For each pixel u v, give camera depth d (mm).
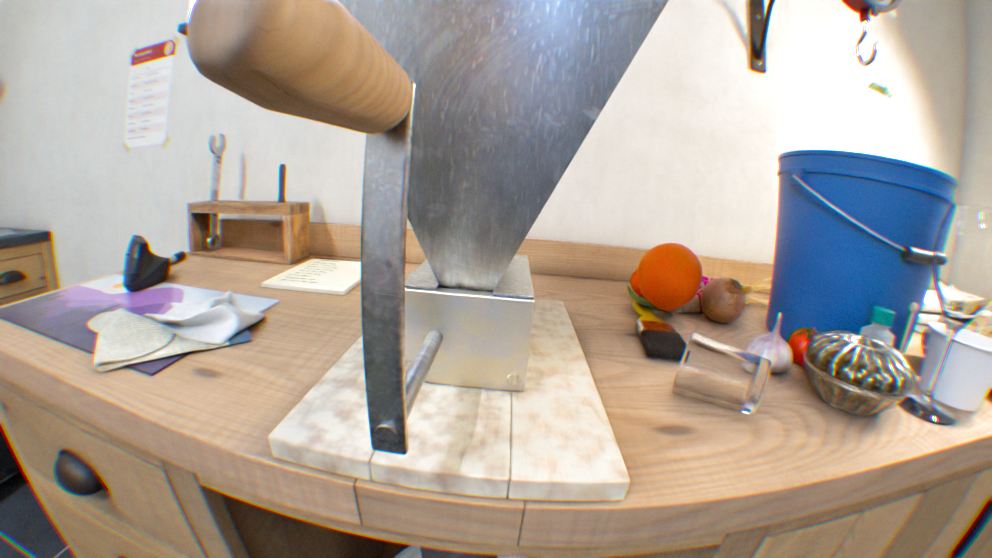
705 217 765
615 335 473
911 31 612
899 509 235
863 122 691
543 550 228
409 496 193
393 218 140
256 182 762
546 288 673
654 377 363
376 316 149
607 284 740
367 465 194
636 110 719
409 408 183
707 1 652
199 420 210
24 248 697
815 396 313
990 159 588
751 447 242
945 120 664
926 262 304
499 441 226
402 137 133
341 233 767
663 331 450
